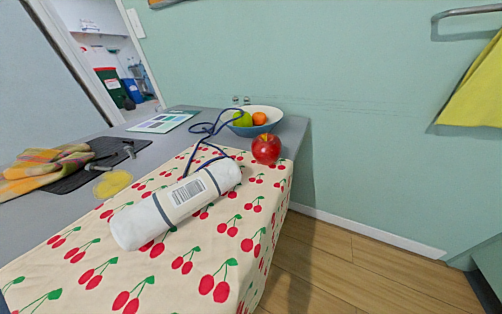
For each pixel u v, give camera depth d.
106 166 0.395
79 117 1.340
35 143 1.161
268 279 0.746
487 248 0.614
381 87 0.496
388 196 0.704
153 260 0.206
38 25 1.141
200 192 0.240
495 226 0.582
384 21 0.415
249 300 0.228
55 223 0.263
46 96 1.161
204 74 0.762
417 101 0.477
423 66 0.430
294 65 0.568
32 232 0.251
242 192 0.301
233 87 0.733
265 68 0.619
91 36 3.375
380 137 0.580
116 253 0.216
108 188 0.330
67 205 0.296
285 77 0.605
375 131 0.576
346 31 0.457
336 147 0.679
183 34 0.689
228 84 0.735
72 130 1.319
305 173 0.843
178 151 0.449
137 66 3.938
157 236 0.234
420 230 0.733
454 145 0.499
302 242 0.883
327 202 0.896
